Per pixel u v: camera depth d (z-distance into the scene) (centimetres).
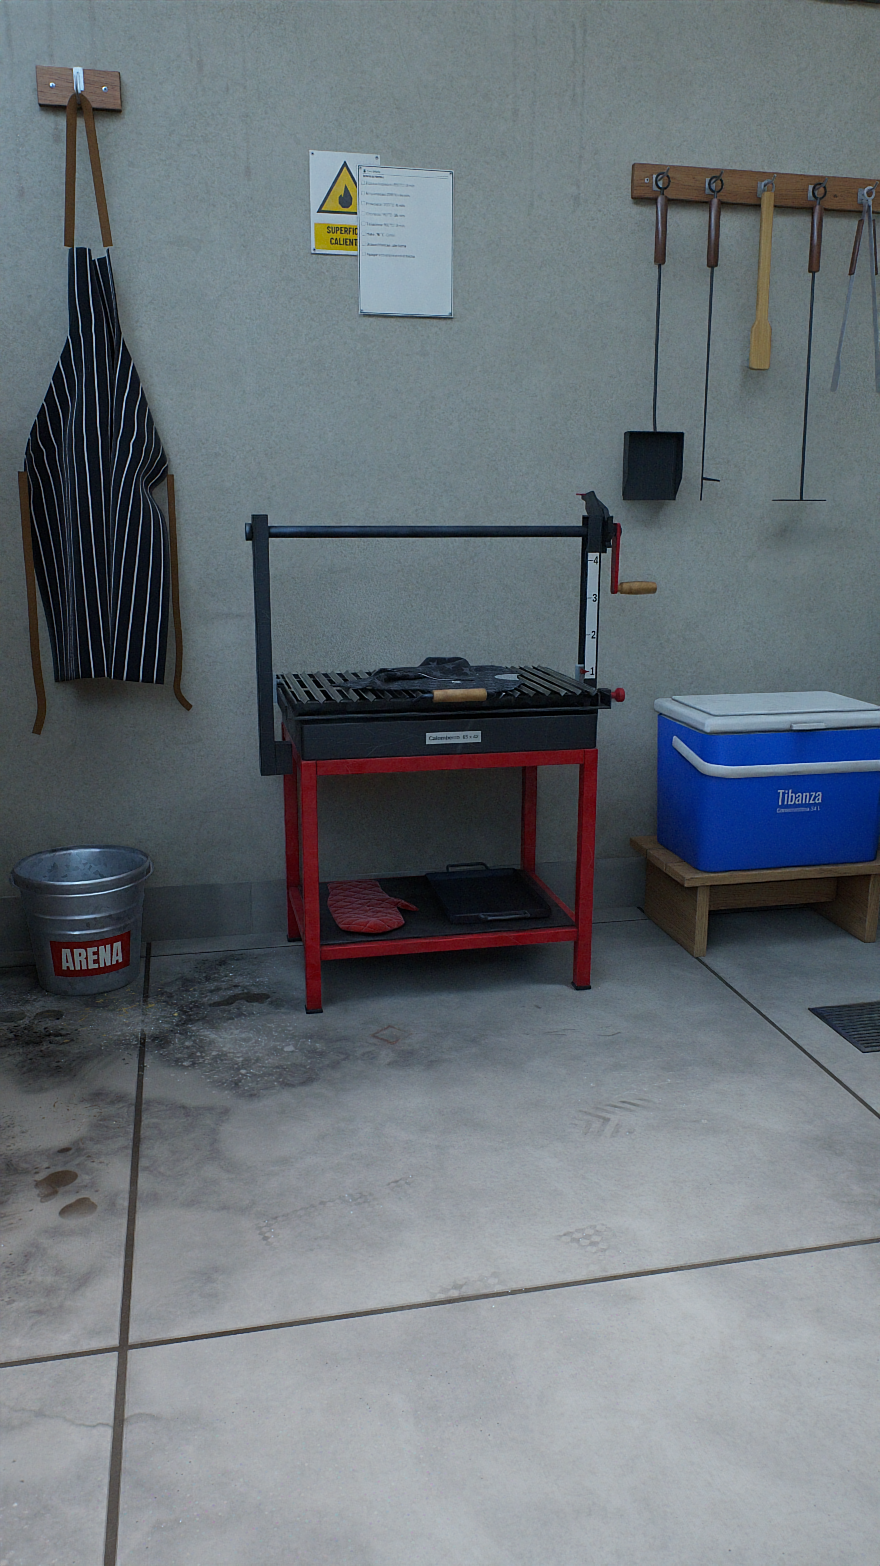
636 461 269.7
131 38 233.4
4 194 234.8
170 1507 119.5
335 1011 237.0
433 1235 164.3
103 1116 196.0
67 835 265.9
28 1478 123.0
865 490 289.1
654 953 268.4
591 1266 157.7
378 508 264.5
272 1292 152.2
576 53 252.0
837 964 262.3
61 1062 214.8
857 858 268.9
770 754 257.2
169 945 272.3
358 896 260.9
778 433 280.9
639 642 285.2
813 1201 172.6
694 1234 164.7
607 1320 147.2
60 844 266.0
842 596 294.1
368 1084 207.1
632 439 268.5
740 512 283.3
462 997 244.0
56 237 238.5
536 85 251.7
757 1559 113.8
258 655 237.2
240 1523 117.6
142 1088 206.0
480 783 284.5
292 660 268.0
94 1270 156.5
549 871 293.1
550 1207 170.9
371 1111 197.9
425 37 244.9
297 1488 121.8
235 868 276.1
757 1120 195.4
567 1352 141.6
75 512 239.7
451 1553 114.3
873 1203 172.2
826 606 293.8
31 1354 141.0
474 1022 232.2
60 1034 226.1
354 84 244.0
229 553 259.7
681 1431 129.5
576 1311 148.8
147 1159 183.1
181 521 256.0
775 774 253.6
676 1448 127.2
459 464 266.2
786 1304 150.3
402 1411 132.2
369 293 253.3
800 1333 145.0
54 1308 149.1
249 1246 161.7
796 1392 135.3
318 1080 208.5
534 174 255.7
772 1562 113.5
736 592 287.8
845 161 269.8
